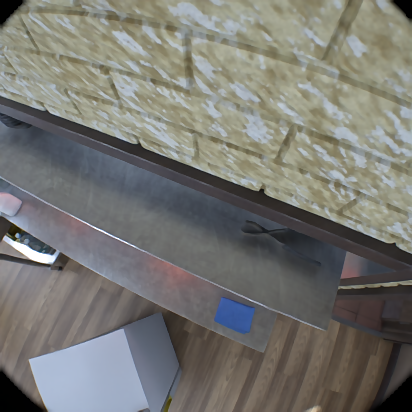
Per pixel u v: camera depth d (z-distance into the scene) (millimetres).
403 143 179
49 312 1723
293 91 186
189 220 552
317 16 129
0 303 1732
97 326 1694
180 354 1628
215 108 244
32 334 1654
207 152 328
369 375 1530
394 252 332
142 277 950
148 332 1241
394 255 330
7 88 413
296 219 354
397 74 135
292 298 486
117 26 196
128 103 300
